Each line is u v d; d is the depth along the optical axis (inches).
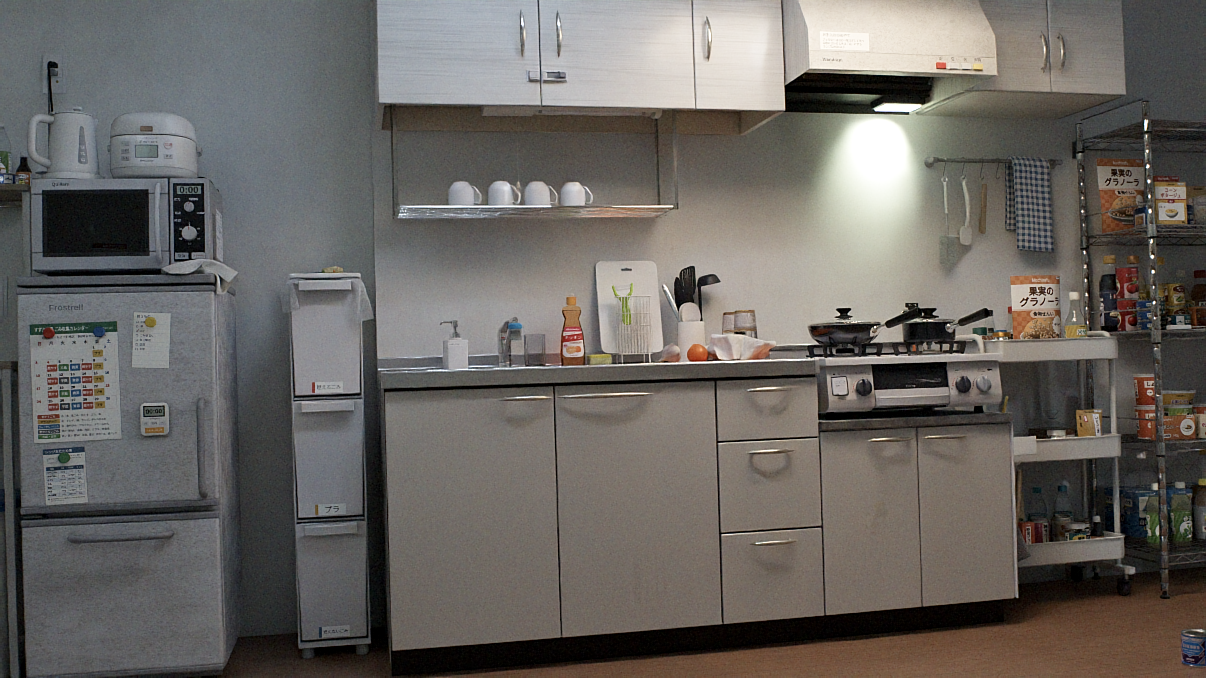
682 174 144.87
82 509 111.05
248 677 117.85
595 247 142.17
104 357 111.91
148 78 135.81
